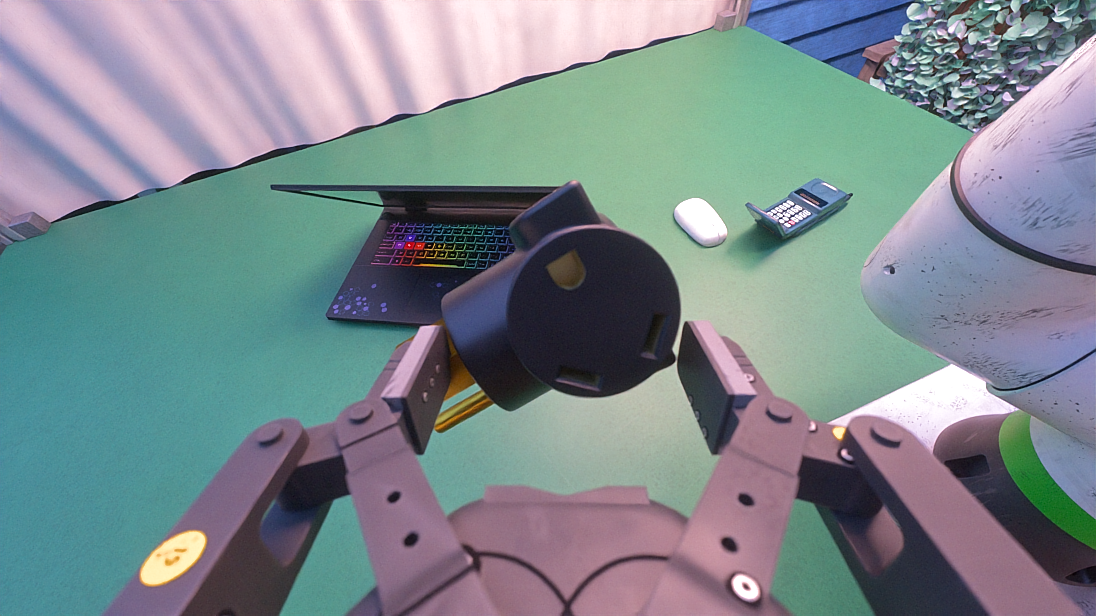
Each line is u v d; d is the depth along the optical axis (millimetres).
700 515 60
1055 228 201
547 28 958
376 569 55
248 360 592
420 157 866
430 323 572
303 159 912
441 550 57
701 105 873
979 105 969
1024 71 904
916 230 275
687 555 55
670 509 69
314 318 627
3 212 813
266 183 869
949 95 979
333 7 783
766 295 565
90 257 778
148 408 560
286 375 569
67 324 676
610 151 807
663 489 432
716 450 102
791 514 406
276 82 832
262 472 77
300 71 836
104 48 713
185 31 741
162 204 862
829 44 1391
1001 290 240
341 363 571
